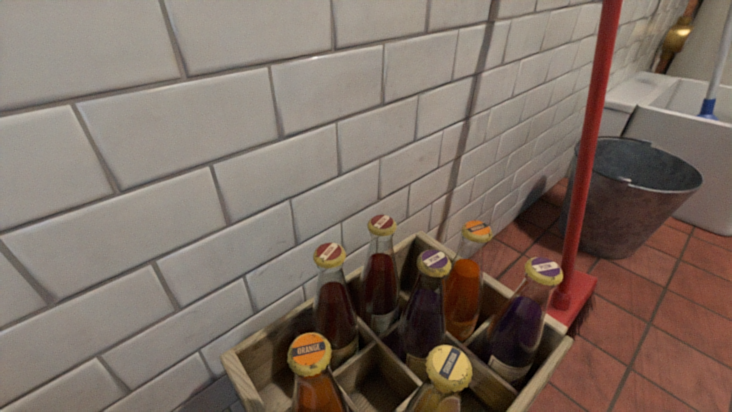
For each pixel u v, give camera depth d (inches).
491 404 16.39
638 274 36.08
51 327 11.12
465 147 25.46
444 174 25.13
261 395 17.53
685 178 34.92
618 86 48.24
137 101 9.98
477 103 23.76
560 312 26.90
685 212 42.54
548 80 30.77
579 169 21.96
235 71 11.59
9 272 9.73
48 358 11.49
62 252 10.37
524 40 24.39
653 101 44.01
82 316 11.66
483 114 25.11
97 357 12.76
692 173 34.21
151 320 13.60
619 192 32.09
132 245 11.74
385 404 17.18
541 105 32.35
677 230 41.96
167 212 12.07
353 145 17.07
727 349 29.06
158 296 13.35
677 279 35.46
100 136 9.74
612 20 17.86
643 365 27.93
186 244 13.22
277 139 13.94
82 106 9.17
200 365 16.57
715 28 57.00
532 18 23.79
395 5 15.01
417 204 24.29
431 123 20.97
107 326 12.44
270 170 14.30
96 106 9.38
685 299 33.35
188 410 17.40
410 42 16.61
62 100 8.90
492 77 23.59
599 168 41.17
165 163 11.28
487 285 17.82
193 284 14.17
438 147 22.80
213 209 13.28
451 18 17.91
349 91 15.35
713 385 26.61
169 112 10.69
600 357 28.46
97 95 9.35
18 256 9.69
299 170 15.38
